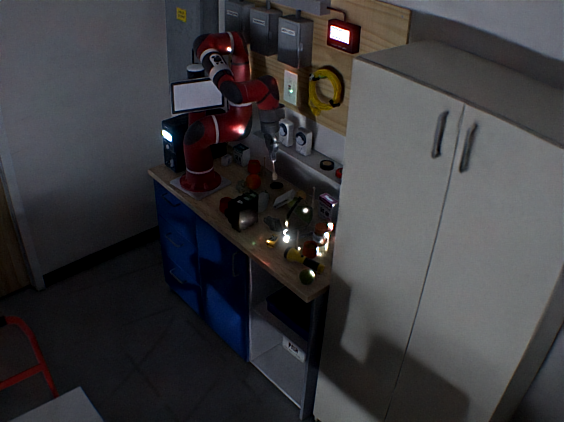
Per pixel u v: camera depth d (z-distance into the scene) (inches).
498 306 58.91
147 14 117.88
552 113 52.84
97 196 132.41
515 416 83.41
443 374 70.05
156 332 123.16
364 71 62.43
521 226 53.01
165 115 135.06
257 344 111.11
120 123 127.29
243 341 109.77
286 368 110.80
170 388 110.22
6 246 123.59
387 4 74.72
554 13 56.29
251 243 94.07
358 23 80.40
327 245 94.21
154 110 132.13
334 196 101.24
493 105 53.16
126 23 115.51
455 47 69.26
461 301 63.27
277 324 100.30
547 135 48.16
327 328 88.03
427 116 57.78
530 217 51.76
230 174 112.40
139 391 108.99
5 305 126.72
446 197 59.78
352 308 80.88
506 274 56.58
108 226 138.93
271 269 88.83
